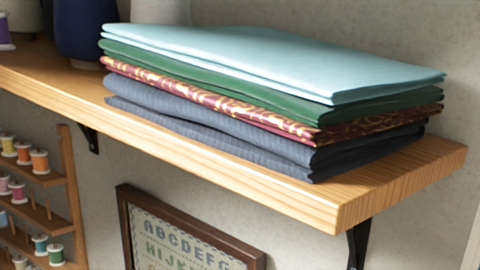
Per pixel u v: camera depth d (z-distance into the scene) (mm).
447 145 457
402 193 375
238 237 699
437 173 424
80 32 472
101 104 404
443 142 464
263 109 320
